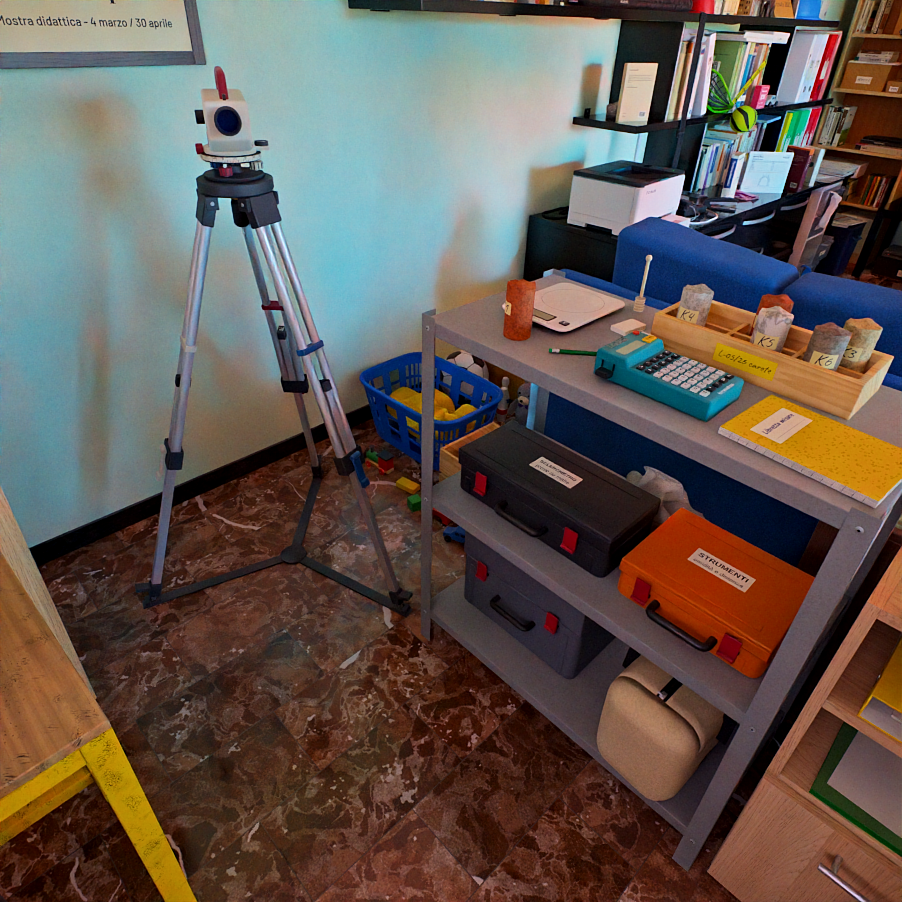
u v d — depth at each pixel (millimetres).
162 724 1478
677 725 1130
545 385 1035
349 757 1427
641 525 1240
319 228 2065
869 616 803
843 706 888
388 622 1745
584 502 1243
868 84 4130
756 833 1073
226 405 2106
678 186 2607
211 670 1602
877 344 1544
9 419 1658
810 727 1078
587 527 1187
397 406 2263
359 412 2544
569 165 2824
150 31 1494
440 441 2217
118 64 1473
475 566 1566
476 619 1612
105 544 1961
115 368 1795
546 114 2581
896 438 894
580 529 1203
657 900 1214
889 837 924
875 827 935
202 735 1459
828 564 795
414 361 2589
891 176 4278
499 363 1094
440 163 2303
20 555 1238
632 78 2529
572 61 2555
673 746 1119
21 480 1745
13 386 1631
